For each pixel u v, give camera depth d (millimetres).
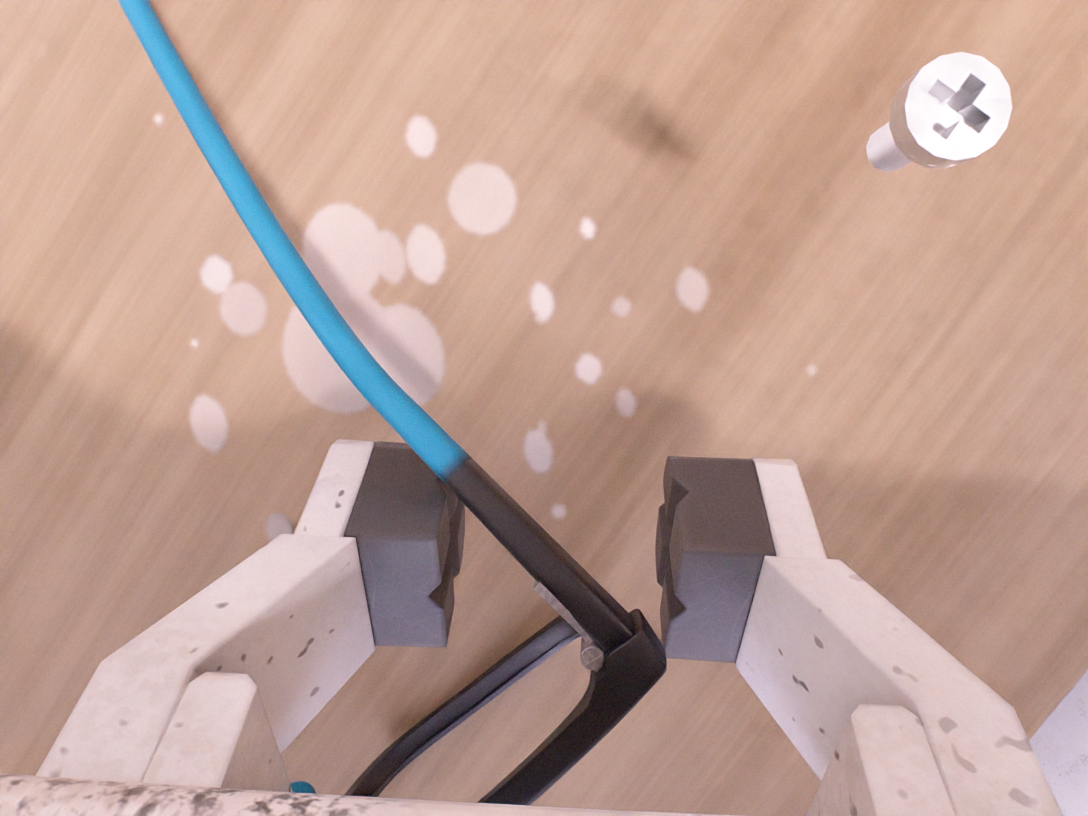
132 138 117
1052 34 108
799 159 112
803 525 82
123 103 116
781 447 116
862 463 115
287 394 119
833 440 115
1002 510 115
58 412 121
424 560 81
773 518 83
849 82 111
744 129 112
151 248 118
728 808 121
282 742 80
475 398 118
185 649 67
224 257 118
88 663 125
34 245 119
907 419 114
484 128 114
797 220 113
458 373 117
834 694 74
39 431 122
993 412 114
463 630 121
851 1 110
